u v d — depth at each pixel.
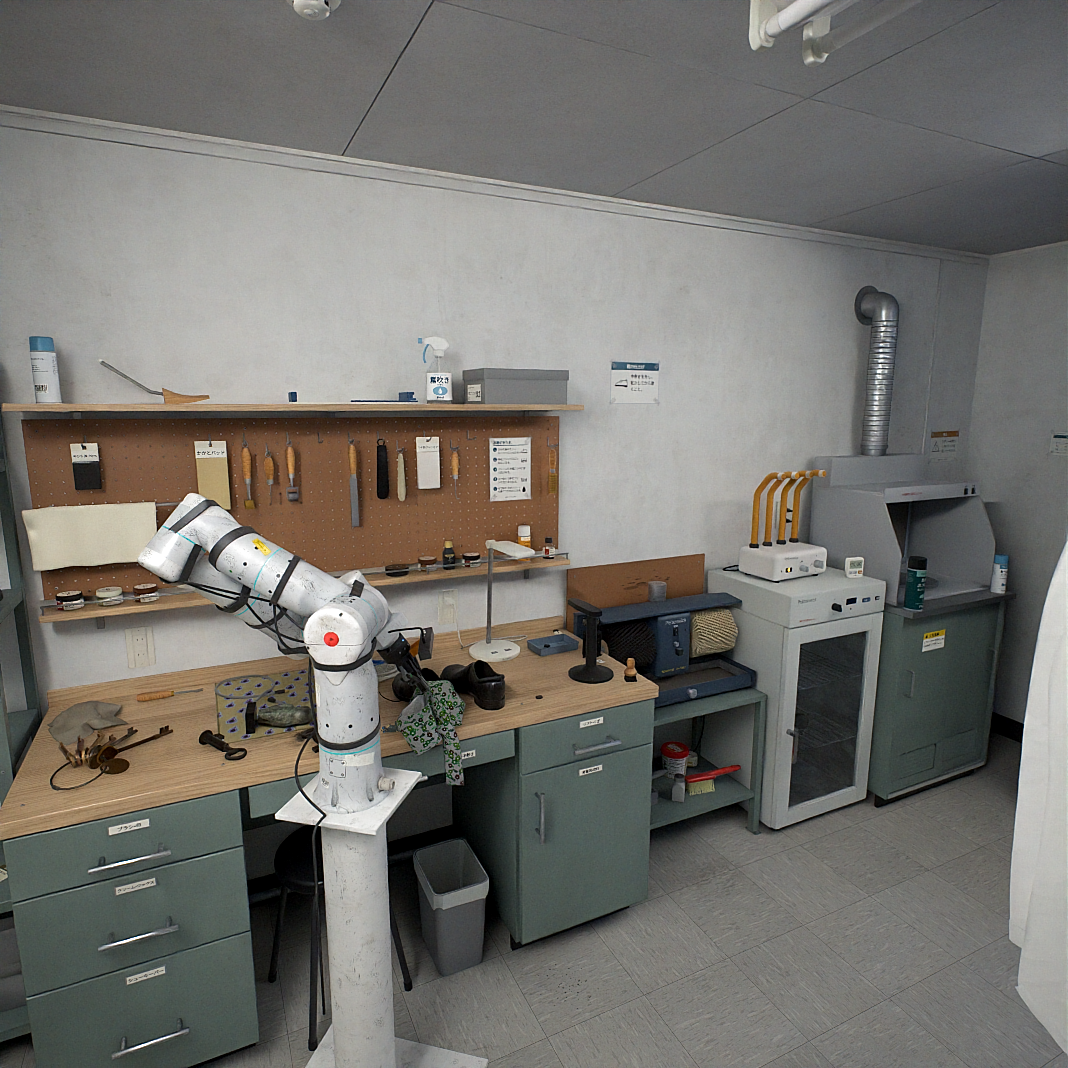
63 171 1.801
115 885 1.528
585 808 2.067
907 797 2.991
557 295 2.462
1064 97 1.673
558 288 2.459
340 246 2.123
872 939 2.195
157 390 1.972
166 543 1.407
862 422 3.237
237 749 1.694
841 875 2.494
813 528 3.125
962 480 3.631
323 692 1.373
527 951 2.145
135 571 2.001
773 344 2.929
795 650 2.589
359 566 2.285
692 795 2.688
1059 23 1.349
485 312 2.357
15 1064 1.775
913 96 1.668
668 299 2.666
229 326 2.026
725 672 2.769
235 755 1.689
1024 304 3.311
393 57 1.484
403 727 1.771
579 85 1.613
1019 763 3.276
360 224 2.138
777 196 2.467
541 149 2.017
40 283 1.817
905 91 1.642
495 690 1.926
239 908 1.658
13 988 1.786
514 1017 1.913
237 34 1.393
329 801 1.400
